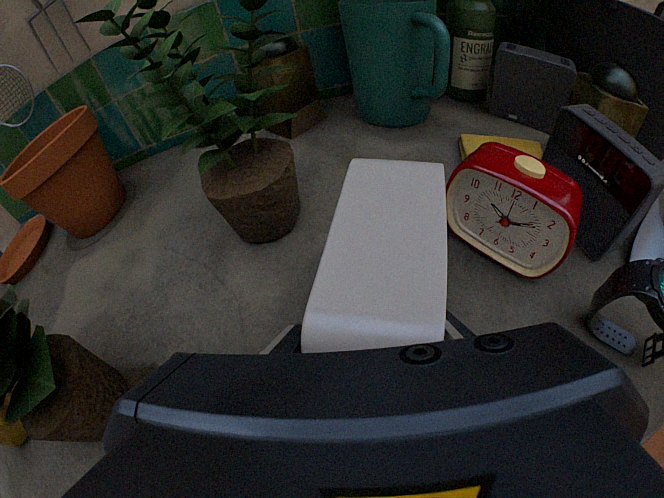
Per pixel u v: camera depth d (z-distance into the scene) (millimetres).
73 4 220
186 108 168
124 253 305
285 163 223
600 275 185
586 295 180
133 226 333
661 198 210
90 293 278
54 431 120
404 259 105
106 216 342
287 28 335
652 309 101
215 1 283
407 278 100
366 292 100
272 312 228
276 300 234
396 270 103
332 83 416
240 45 341
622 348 144
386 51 268
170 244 298
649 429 103
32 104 269
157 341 228
